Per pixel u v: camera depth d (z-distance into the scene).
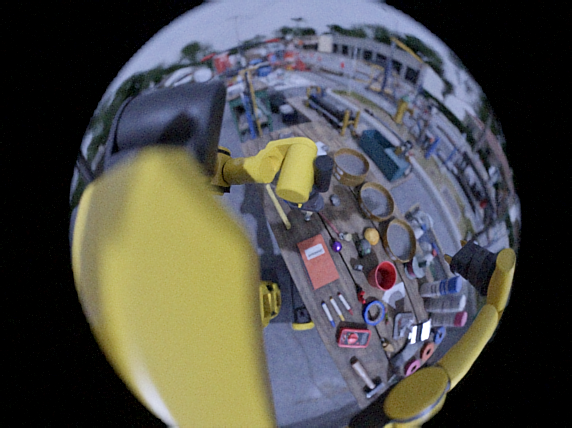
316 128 0.922
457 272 0.178
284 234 0.621
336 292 0.524
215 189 0.339
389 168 0.916
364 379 0.331
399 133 2.096
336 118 1.117
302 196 0.258
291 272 0.560
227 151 0.345
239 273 0.059
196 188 0.054
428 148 1.817
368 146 1.020
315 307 0.505
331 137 0.877
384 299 0.494
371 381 0.321
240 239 0.068
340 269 0.558
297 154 0.252
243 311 0.053
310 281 0.533
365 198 0.683
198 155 0.094
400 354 0.359
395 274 0.448
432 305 0.392
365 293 0.514
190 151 0.089
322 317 0.488
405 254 0.553
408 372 0.289
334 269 0.547
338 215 0.650
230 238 0.060
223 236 0.057
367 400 0.278
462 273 0.155
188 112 0.078
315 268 0.552
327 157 0.243
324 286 0.535
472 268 0.114
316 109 1.422
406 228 0.595
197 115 0.081
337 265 0.565
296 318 1.008
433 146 1.537
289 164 0.251
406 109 1.832
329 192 0.698
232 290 0.053
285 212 0.661
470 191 1.497
